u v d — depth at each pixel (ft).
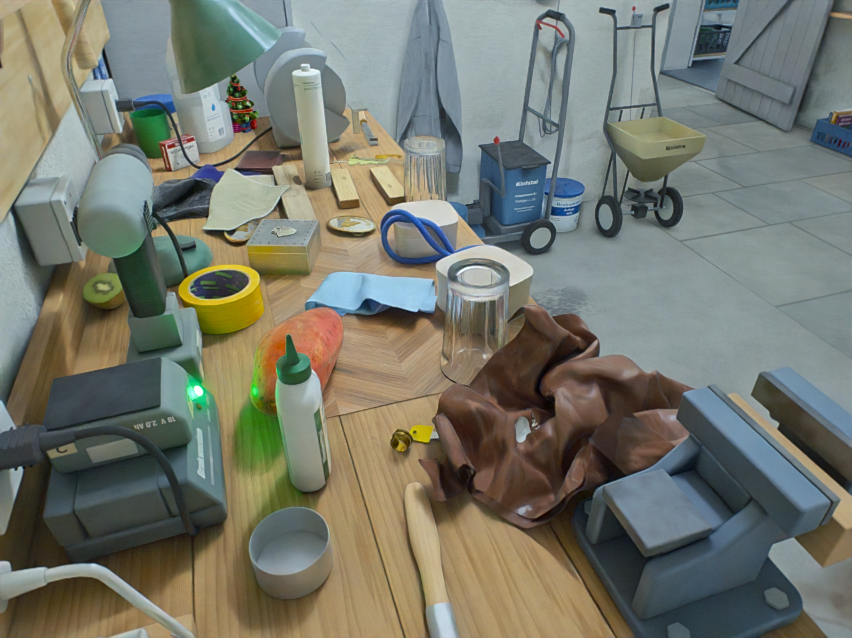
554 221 9.710
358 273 2.910
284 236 3.002
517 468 1.837
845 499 1.429
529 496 1.847
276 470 1.980
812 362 7.012
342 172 4.012
